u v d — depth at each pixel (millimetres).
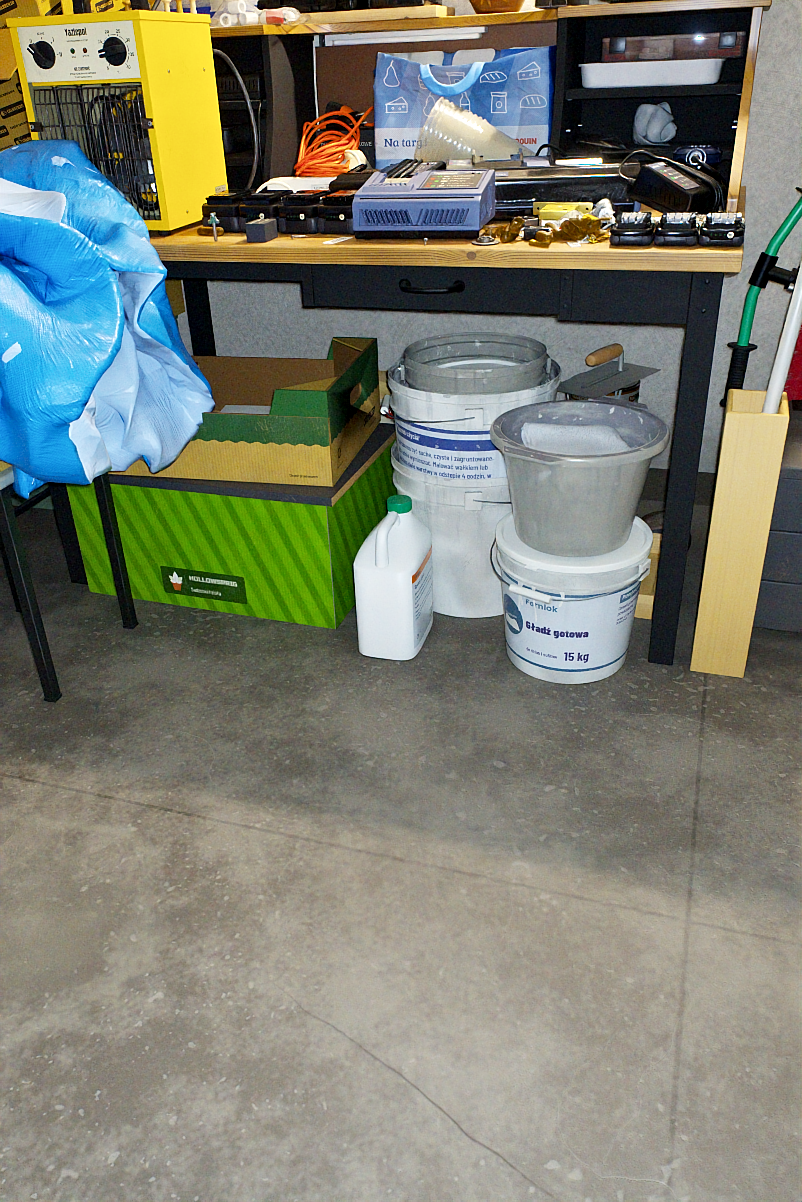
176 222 1729
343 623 1972
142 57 1578
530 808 1465
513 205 1696
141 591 2081
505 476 1809
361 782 1534
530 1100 1056
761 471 1553
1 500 1562
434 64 2091
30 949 1266
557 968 1207
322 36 2100
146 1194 984
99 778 1568
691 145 1747
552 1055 1102
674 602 1723
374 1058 1108
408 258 1530
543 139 1956
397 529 1804
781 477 1686
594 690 1730
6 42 1928
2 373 1355
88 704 1754
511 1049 1111
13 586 2035
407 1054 1110
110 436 1705
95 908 1324
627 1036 1119
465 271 1584
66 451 1436
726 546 1633
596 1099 1054
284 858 1393
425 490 1843
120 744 1646
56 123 1757
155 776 1567
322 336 2517
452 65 2081
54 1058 1124
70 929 1293
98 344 1393
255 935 1272
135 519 1988
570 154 1880
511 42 2030
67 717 1721
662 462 2390
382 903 1311
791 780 1497
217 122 1836
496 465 1790
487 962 1219
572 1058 1098
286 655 1873
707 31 1911
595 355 2092
